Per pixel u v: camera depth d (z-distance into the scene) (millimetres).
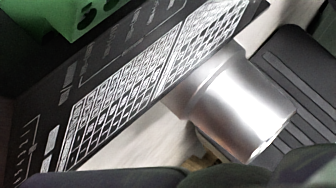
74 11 110
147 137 362
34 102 122
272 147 401
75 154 161
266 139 271
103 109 154
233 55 256
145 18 134
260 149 271
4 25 118
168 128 384
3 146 127
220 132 256
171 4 140
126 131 323
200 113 257
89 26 117
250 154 253
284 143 401
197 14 157
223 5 167
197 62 186
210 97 253
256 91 254
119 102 159
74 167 168
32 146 136
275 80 408
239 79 254
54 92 126
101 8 116
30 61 116
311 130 402
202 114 256
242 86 253
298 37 413
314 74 408
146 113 327
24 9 120
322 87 406
